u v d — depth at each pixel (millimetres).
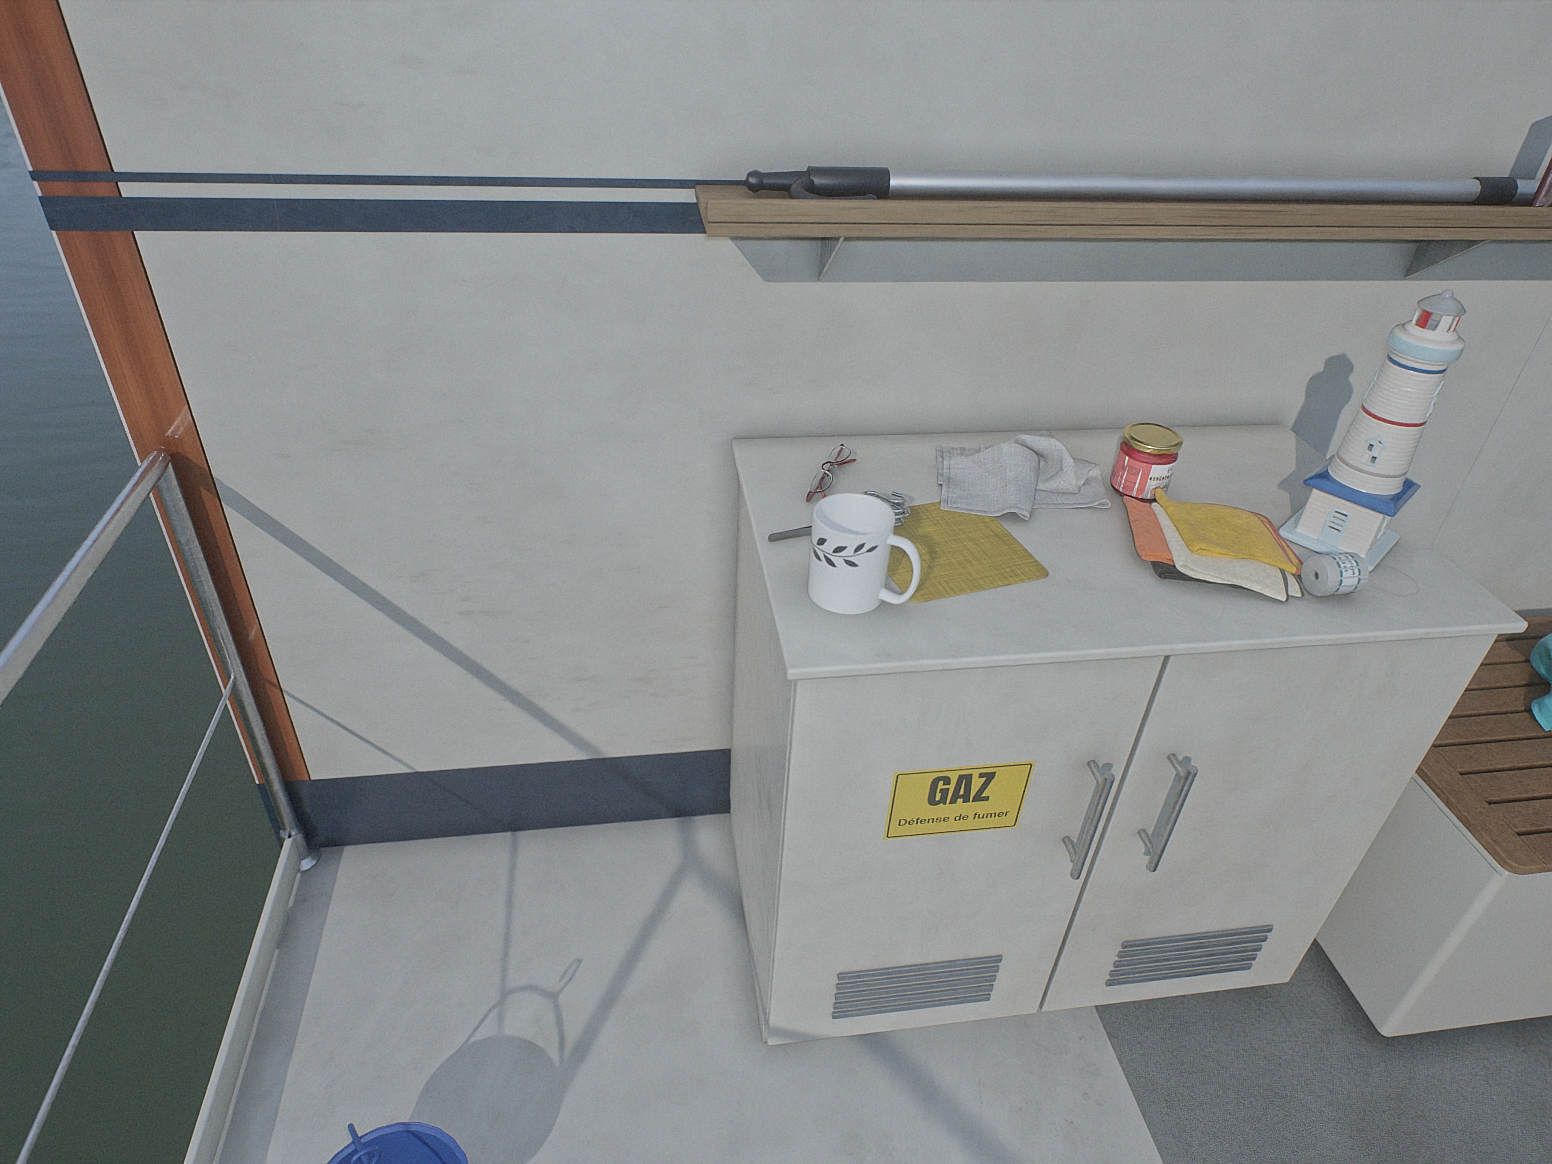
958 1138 1308
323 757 1524
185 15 954
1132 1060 1407
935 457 1291
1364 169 1228
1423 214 1109
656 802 1696
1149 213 1060
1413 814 1352
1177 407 1390
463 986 1449
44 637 916
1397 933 1391
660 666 1521
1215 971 1399
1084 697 1034
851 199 1041
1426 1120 1358
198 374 1156
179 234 1066
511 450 1273
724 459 1328
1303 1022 1468
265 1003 1412
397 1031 1389
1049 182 1116
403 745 1535
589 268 1153
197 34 965
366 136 1038
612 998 1445
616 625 1463
